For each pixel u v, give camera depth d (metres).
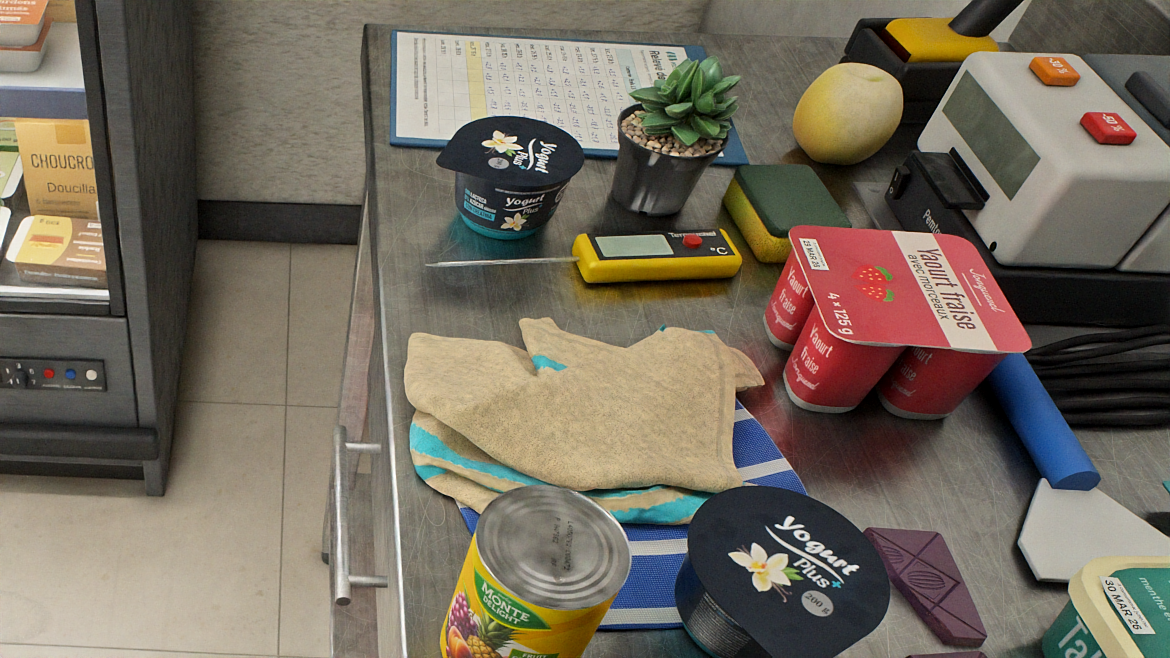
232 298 2.163
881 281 0.656
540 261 0.767
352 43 1.930
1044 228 0.670
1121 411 0.682
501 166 0.758
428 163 0.872
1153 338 0.691
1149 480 0.642
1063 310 0.721
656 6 1.847
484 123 0.797
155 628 1.629
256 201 2.216
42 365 1.528
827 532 0.533
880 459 0.653
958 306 0.640
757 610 0.503
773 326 0.716
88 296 1.441
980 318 0.633
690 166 0.776
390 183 0.852
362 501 1.535
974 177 0.722
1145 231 0.673
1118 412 0.682
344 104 2.028
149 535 1.750
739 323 0.738
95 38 1.138
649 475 0.602
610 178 0.859
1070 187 0.645
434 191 0.845
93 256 1.578
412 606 0.578
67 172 1.614
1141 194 0.647
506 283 0.767
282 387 1.989
